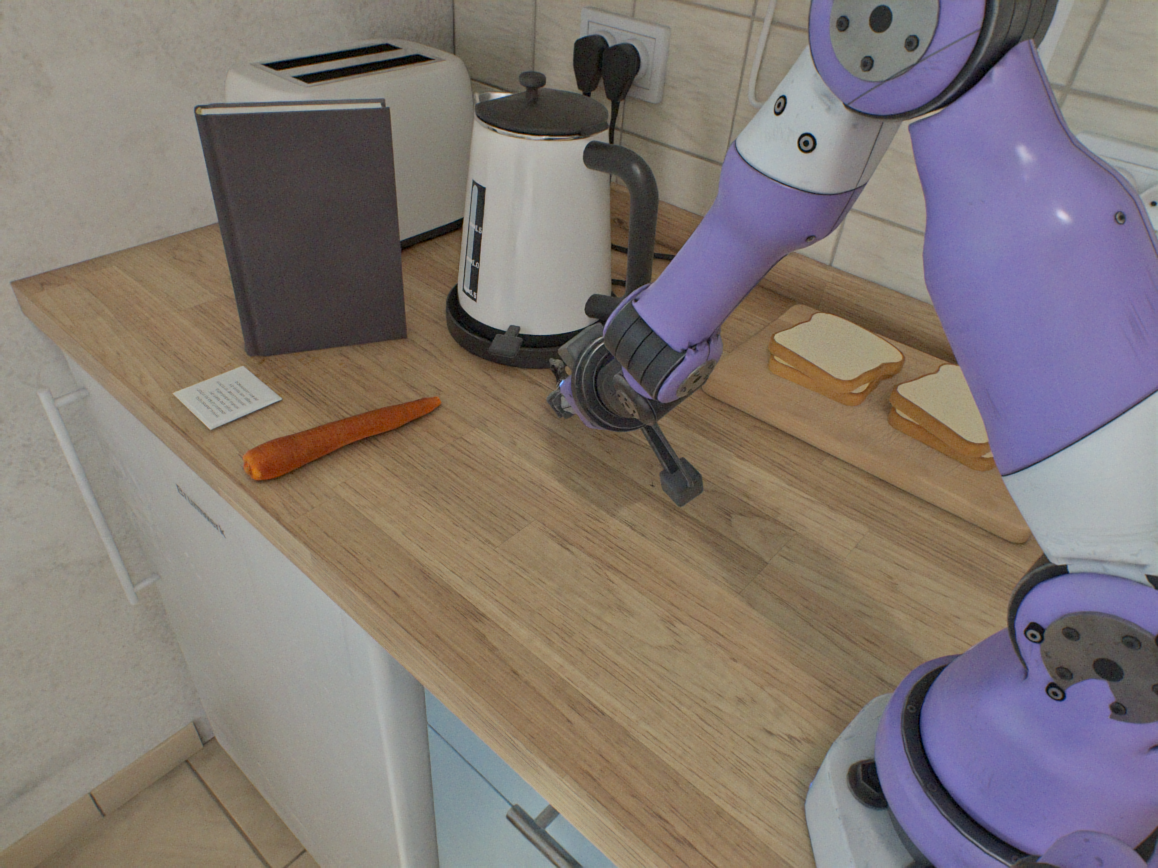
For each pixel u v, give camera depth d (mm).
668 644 529
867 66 263
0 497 933
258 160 649
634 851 429
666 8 876
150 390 707
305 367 749
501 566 573
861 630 548
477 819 706
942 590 581
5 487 932
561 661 513
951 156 264
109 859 1246
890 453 674
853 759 421
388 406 679
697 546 600
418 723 714
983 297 264
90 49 794
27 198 813
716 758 468
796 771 465
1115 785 295
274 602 737
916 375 771
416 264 923
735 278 363
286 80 807
